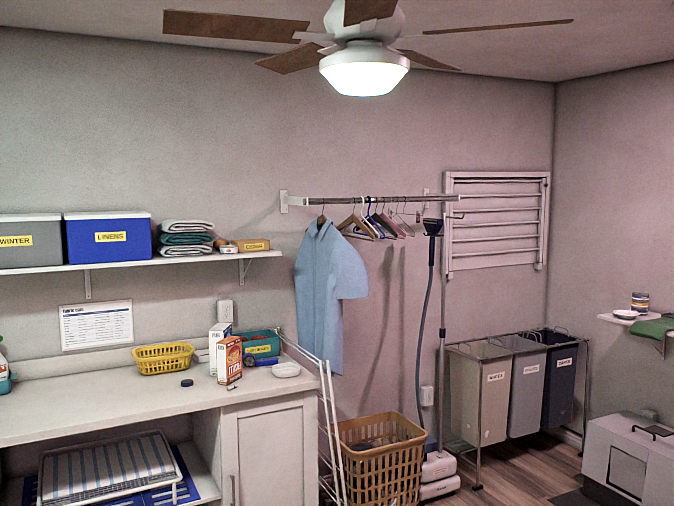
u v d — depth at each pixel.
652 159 3.188
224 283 2.887
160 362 2.568
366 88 1.502
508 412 3.478
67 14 2.168
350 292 2.594
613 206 3.428
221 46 2.690
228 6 2.069
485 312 3.712
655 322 2.963
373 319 3.323
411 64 3.130
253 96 2.841
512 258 3.753
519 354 3.384
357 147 3.141
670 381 3.177
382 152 3.217
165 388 2.407
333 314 2.601
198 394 2.338
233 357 2.460
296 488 2.553
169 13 1.335
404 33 2.461
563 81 3.702
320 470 3.279
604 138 3.455
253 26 1.427
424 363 3.533
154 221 2.695
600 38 2.572
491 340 3.654
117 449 2.567
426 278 3.462
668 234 3.132
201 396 2.316
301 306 2.959
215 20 1.383
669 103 3.081
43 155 2.454
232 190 2.849
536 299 3.910
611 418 3.224
